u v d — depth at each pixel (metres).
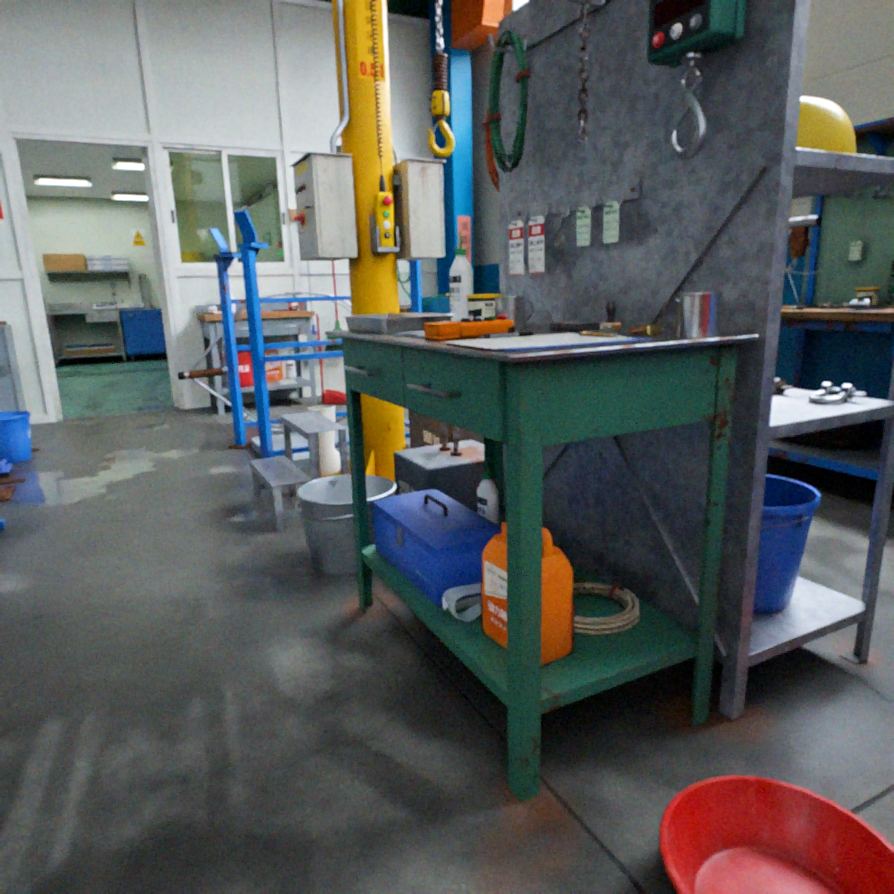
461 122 5.855
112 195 9.627
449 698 1.543
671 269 1.414
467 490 2.350
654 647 1.367
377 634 1.842
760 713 1.455
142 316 10.201
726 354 1.233
